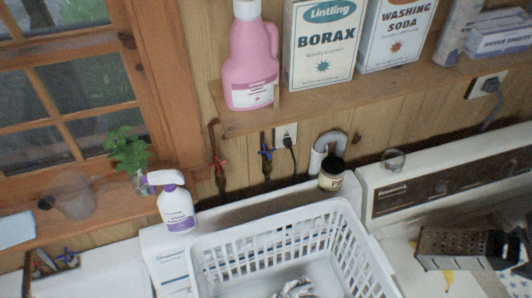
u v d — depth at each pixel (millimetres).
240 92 895
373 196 1286
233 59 854
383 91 990
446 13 1125
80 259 1313
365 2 858
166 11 836
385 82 1013
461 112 1523
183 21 885
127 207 1122
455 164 1327
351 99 972
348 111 1299
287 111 945
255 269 1245
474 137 1392
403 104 1368
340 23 880
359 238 1016
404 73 1035
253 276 1195
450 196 1415
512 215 1379
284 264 1208
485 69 1044
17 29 872
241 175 1364
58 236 1065
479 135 1399
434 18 1124
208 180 1325
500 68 1053
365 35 966
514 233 1027
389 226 1340
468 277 1235
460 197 1426
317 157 1306
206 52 960
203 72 1000
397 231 1328
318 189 1247
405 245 1304
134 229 1391
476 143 1373
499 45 1057
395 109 1374
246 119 927
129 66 961
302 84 982
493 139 1385
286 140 1250
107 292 1367
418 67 1051
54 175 1137
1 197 1135
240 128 908
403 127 1471
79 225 1086
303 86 988
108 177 1190
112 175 1195
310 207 1041
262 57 845
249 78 871
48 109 984
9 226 1065
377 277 965
